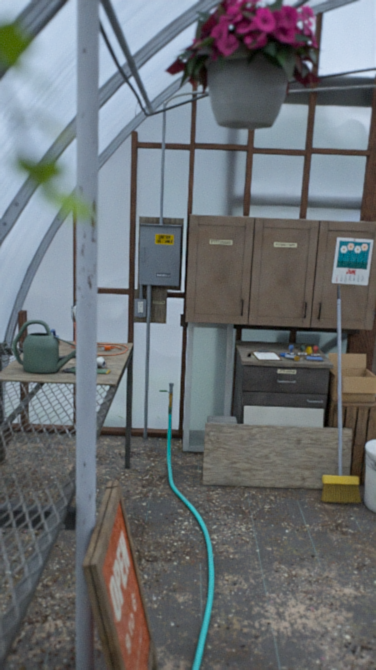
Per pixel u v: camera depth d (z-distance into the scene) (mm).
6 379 2874
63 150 2877
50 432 4424
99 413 2514
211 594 2616
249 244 3783
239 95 1591
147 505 3404
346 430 3692
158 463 3985
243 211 4127
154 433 4423
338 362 3686
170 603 2579
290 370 3703
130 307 4208
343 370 3901
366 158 4043
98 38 1493
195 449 4182
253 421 3749
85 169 1542
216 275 3832
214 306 3878
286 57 1519
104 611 1614
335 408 3678
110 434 4426
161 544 3028
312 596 2668
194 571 2814
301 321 3895
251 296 3859
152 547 2999
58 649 2286
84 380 1670
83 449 1717
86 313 1628
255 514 3367
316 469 3697
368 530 3249
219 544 3050
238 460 3693
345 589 2728
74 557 2884
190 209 4053
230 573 2811
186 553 2958
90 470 1738
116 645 1643
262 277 3834
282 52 1507
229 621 2483
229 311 3886
